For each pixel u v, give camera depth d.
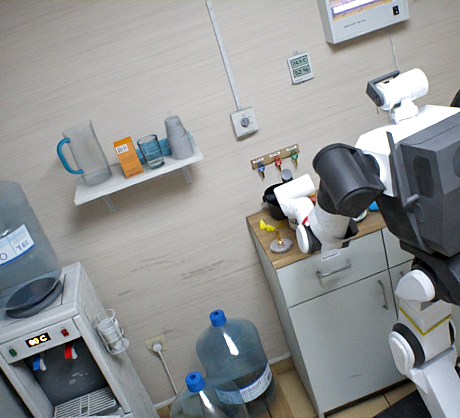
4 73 1.763
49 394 1.983
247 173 2.104
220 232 2.182
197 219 2.136
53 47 1.765
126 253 2.127
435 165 1.093
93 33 1.775
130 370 2.175
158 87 1.895
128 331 2.276
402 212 1.250
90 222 2.042
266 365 2.213
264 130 2.048
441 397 1.662
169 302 2.262
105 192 1.773
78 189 1.847
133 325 2.269
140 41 1.819
